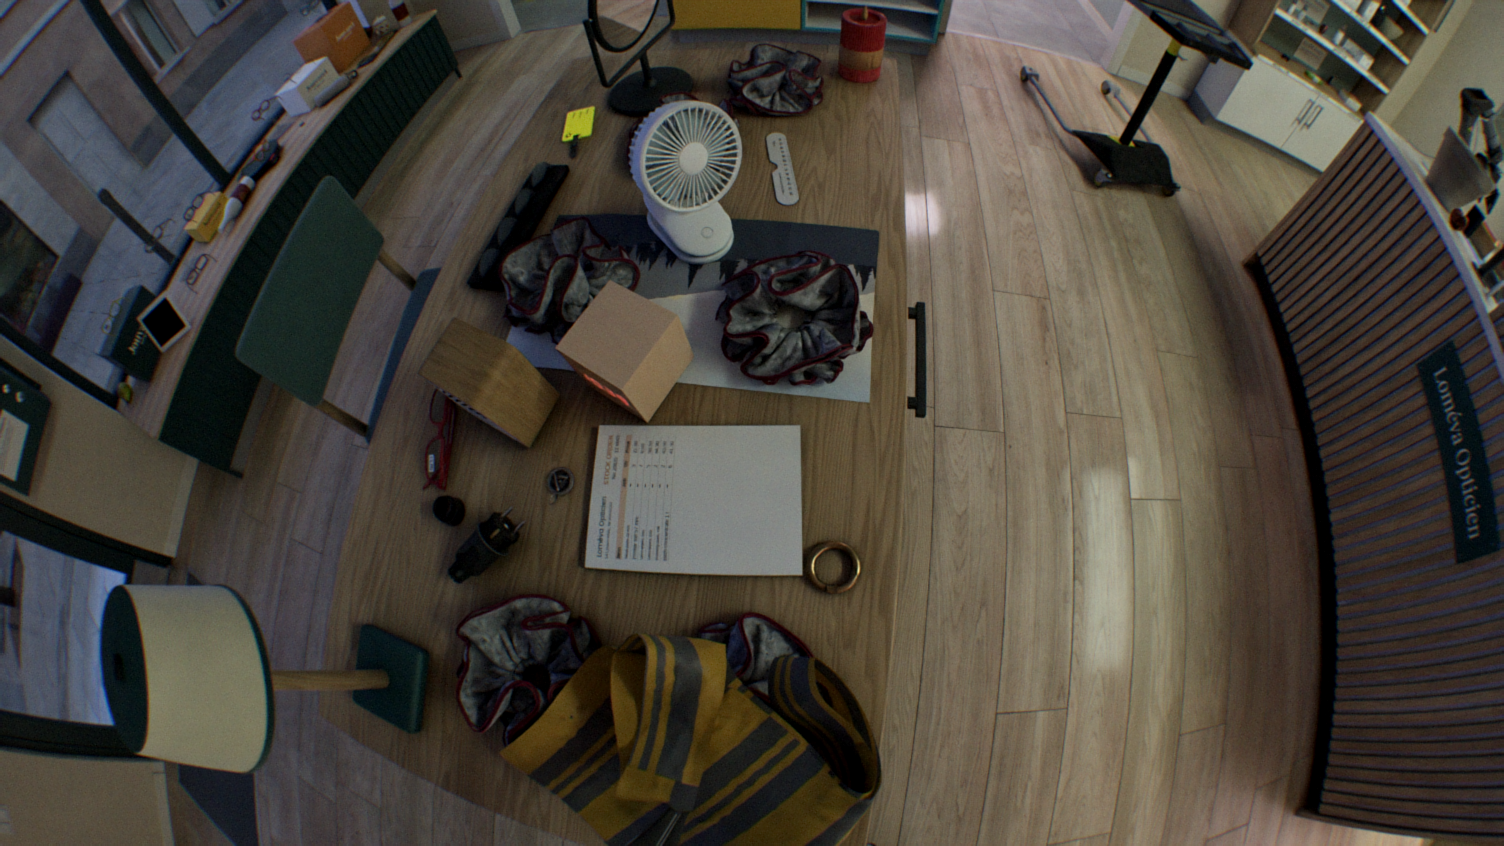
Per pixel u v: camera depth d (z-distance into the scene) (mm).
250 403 1264
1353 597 807
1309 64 1476
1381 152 731
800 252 581
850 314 541
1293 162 1921
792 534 461
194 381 987
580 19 2401
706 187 522
